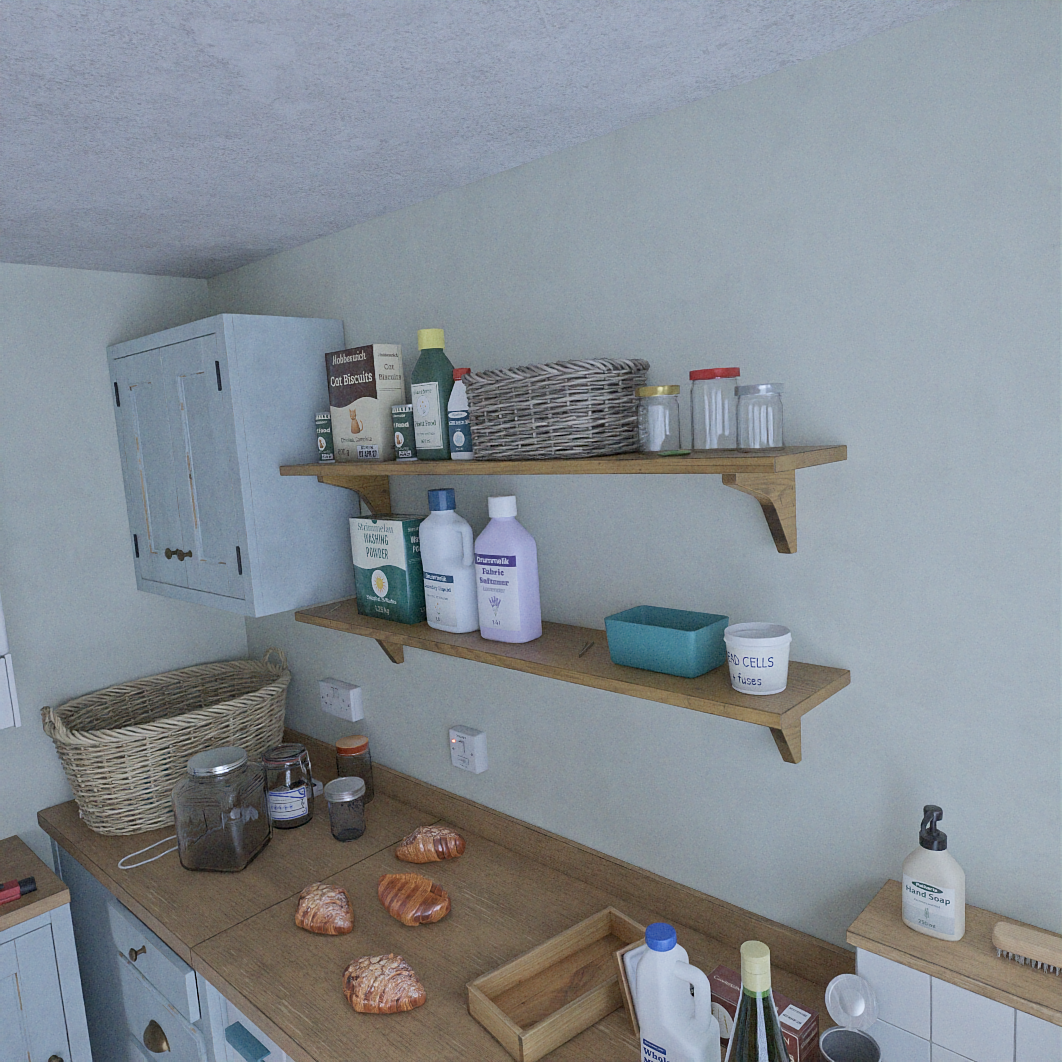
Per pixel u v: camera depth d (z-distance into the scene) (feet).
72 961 6.029
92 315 7.095
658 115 4.269
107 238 6.055
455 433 4.914
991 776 3.598
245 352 5.822
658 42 3.442
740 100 3.955
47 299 6.839
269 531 6.016
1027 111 3.173
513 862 5.639
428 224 5.584
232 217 5.706
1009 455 3.378
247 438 5.860
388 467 5.062
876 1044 3.389
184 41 3.172
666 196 4.303
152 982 5.495
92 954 6.663
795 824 4.293
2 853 6.510
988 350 3.377
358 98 3.818
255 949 4.861
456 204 5.374
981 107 3.275
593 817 5.290
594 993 4.058
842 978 3.567
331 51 3.333
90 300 7.078
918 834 3.855
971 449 3.472
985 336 3.378
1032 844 3.522
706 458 3.520
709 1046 3.409
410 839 5.716
